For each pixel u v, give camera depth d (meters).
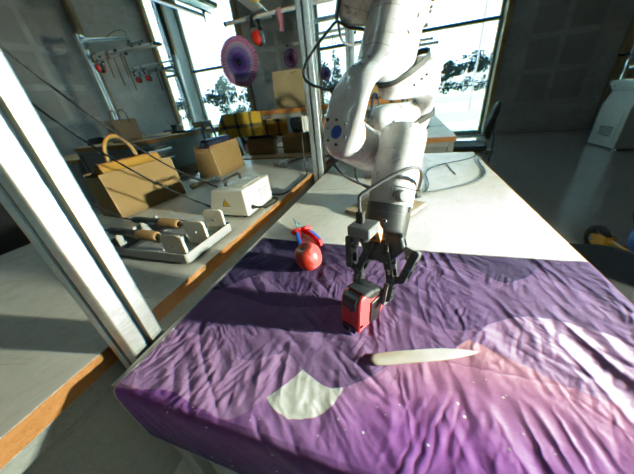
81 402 0.426
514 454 0.267
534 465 0.258
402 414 0.311
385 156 0.395
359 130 0.383
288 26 6.111
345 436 0.296
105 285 0.379
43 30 4.459
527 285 0.483
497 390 0.324
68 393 0.400
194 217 0.978
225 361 0.401
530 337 0.386
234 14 6.254
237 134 1.938
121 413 0.509
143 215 1.057
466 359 0.365
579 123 5.361
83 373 0.418
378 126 0.697
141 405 0.367
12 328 0.520
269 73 6.762
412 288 0.506
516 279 0.501
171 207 1.114
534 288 0.474
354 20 0.448
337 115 0.393
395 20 0.393
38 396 0.380
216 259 0.708
